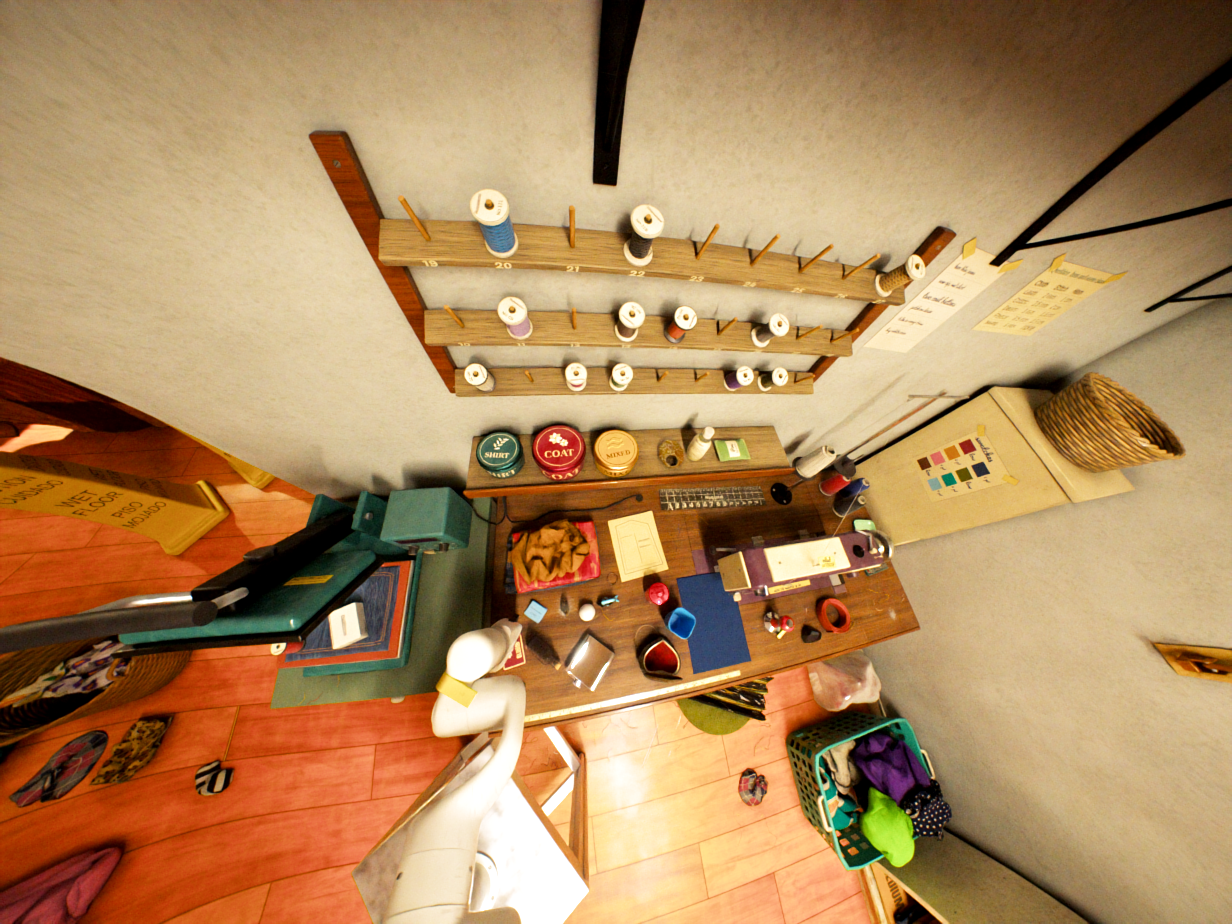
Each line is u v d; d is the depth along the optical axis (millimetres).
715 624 829
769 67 212
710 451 712
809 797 1158
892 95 232
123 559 1134
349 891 847
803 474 839
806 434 873
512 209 281
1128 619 663
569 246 293
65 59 155
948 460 846
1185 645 584
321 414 486
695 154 262
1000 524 938
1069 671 765
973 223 347
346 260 288
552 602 786
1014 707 887
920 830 963
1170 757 605
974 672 1007
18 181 189
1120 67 222
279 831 877
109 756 875
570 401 574
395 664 599
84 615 245
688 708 940
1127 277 450
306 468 628
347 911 824
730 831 1124
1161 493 613
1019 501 689
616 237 303
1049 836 786
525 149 240
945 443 852
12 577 1042
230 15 148
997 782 917
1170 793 607
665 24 185
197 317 295
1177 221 363
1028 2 187
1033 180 302
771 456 737
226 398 409
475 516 819
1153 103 247
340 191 226
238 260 259
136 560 1144
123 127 174
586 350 465
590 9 174
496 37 178
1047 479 635
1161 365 602
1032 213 338
